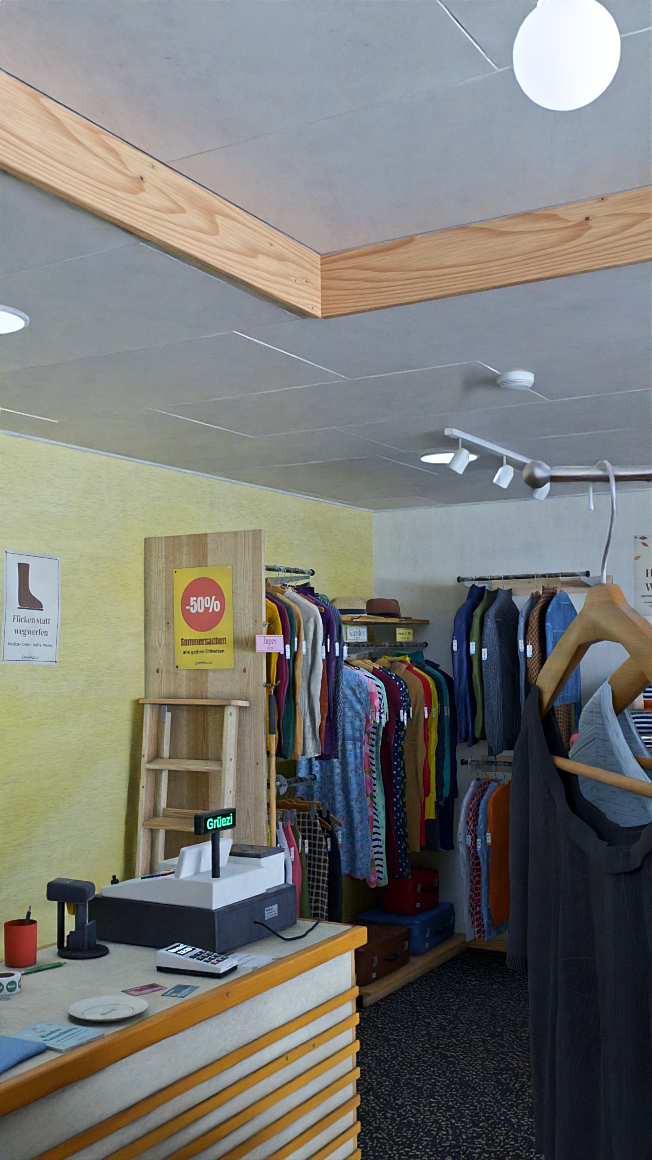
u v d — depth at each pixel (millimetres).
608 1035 820
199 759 4729
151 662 4877
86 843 4545
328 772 5533
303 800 5280
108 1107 2196
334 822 5194
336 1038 2946
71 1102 2110
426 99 2053
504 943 6241
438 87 2012
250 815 4592
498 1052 4676
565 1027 920
